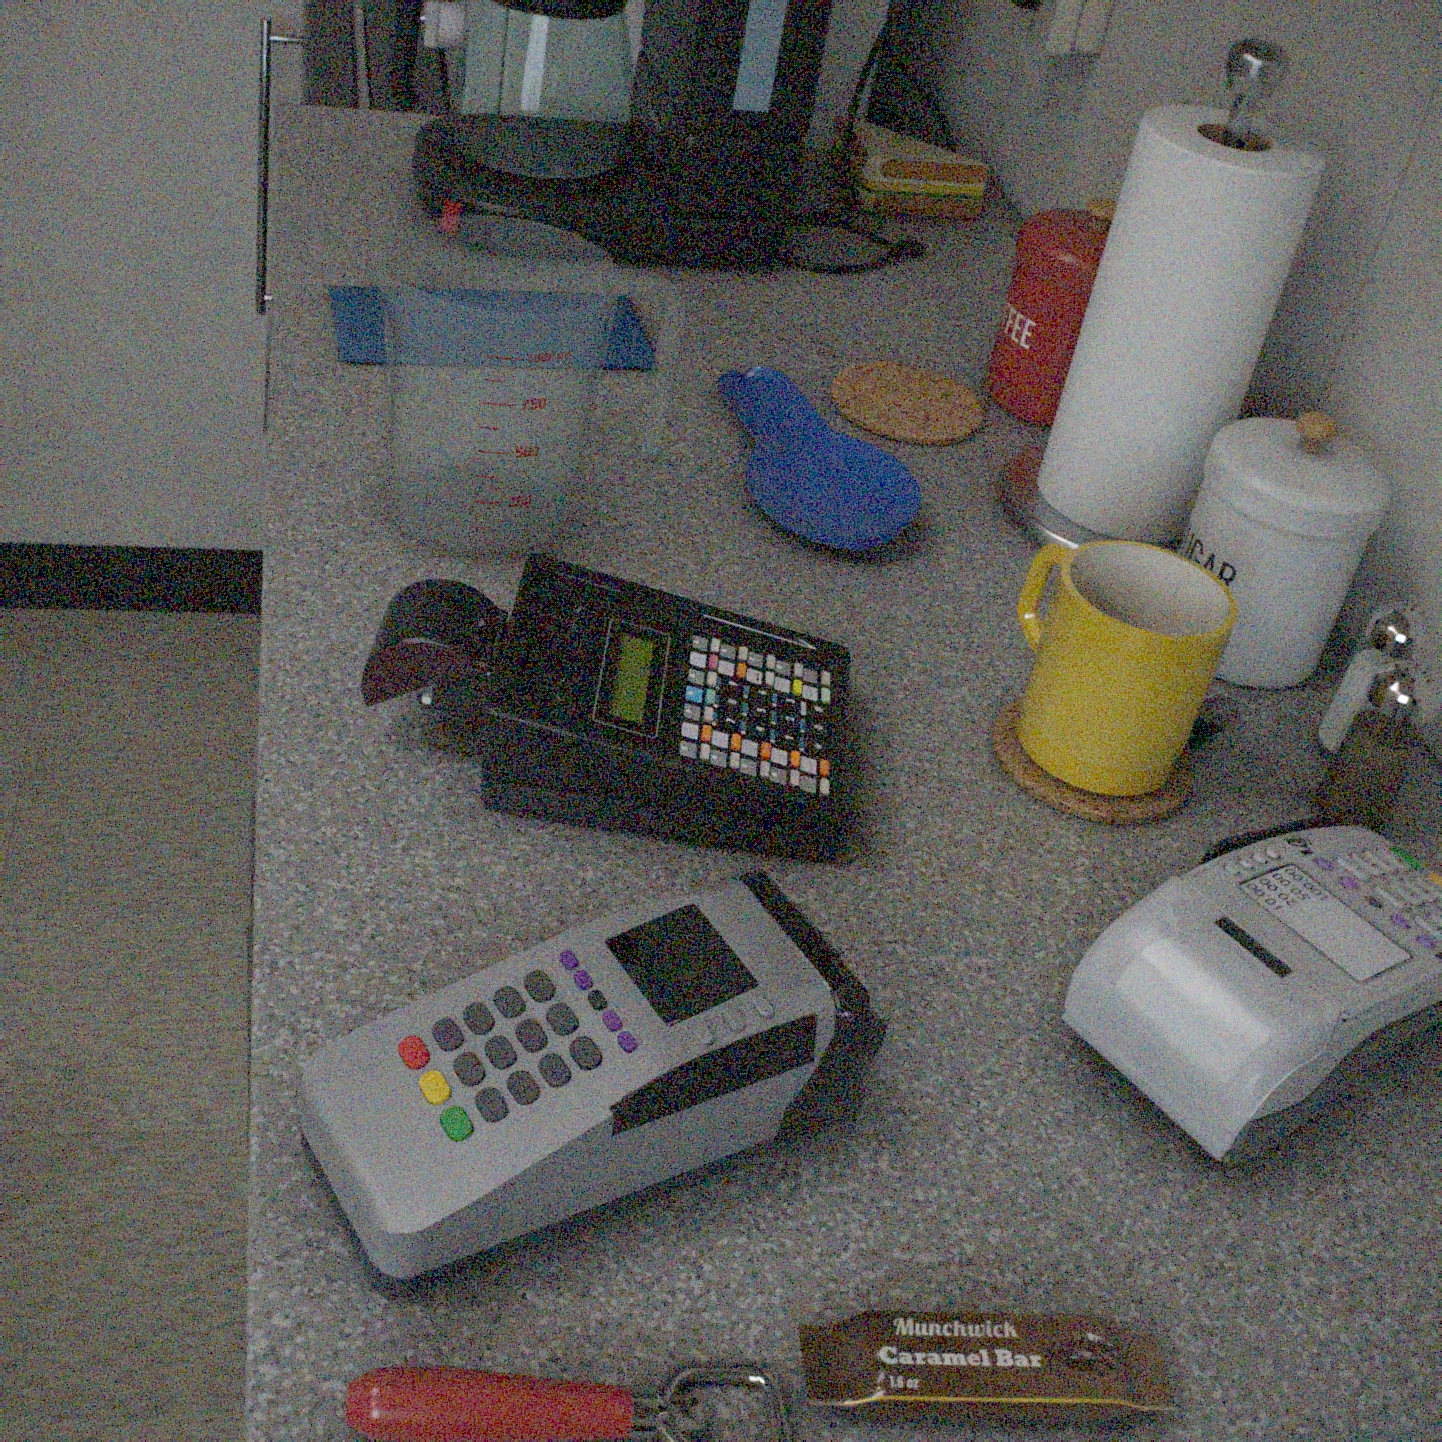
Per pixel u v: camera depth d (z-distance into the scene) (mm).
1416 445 978
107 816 2098
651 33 1342
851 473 1080
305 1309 593
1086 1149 700
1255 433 952
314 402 1075
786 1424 577
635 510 1030
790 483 1072
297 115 1444
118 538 2355
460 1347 591
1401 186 992
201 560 2393
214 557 2393
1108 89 1352
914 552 1040
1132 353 1003
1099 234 1146
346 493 999
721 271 1317
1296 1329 645
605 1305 612
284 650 877
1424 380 971
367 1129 607
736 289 1296
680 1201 652
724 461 1091
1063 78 1431
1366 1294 662
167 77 2013
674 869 794
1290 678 978
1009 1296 639
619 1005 633
